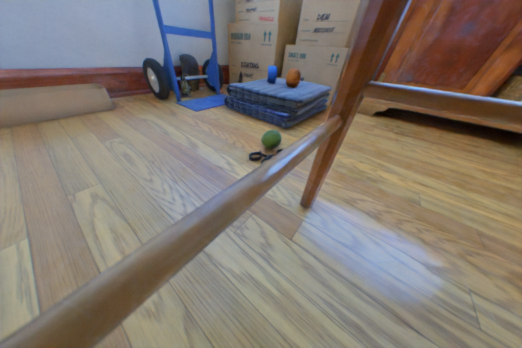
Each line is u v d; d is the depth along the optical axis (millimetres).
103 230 270
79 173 377
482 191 425
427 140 683
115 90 875
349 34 839
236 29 1133
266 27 1006
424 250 280
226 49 1319
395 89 160
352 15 797
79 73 748
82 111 657
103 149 465
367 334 189
